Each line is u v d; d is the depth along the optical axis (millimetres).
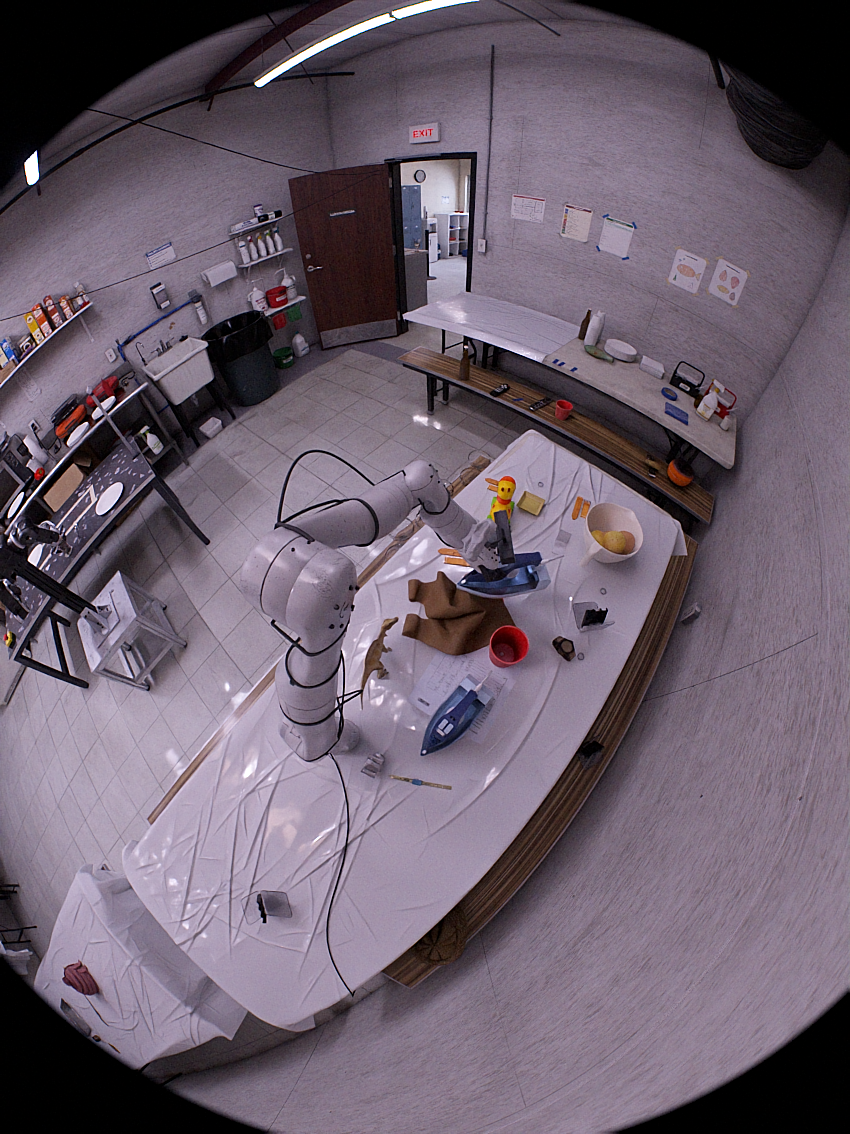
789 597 665
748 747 534
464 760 822
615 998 245
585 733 835
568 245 1650
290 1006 384
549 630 993
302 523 350
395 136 1293
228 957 454
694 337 1604
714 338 1500
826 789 246
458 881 655
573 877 770
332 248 2241
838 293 460
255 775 776
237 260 1962
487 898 833
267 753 810
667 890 428
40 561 1142
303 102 836
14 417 1039
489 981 541
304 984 448
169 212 1098
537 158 1136
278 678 406
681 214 970
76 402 1434
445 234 5089
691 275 1278
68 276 790
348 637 978
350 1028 542
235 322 2340
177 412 2160
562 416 1894
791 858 220
